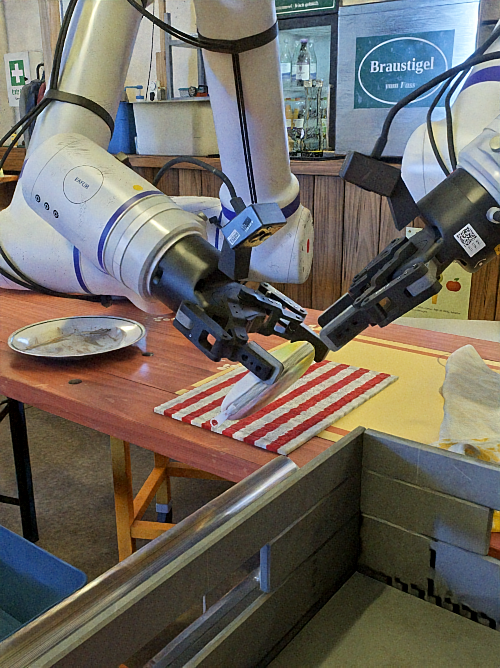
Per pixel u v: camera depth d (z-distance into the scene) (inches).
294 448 26.12
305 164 86.17
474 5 70.86
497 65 28.05
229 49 42.51
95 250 26.32
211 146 100.51
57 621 13.97
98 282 31.75
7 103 257.45
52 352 36.84
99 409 29.93
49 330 39.43
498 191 20.00
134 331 38.68
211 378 33.39
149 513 77.09
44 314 44.73
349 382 32.33
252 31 42.20
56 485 83.17
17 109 259.12
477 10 70.81
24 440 68.84
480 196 20.31
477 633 16.73
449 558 17.16
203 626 17.10
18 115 259.64
